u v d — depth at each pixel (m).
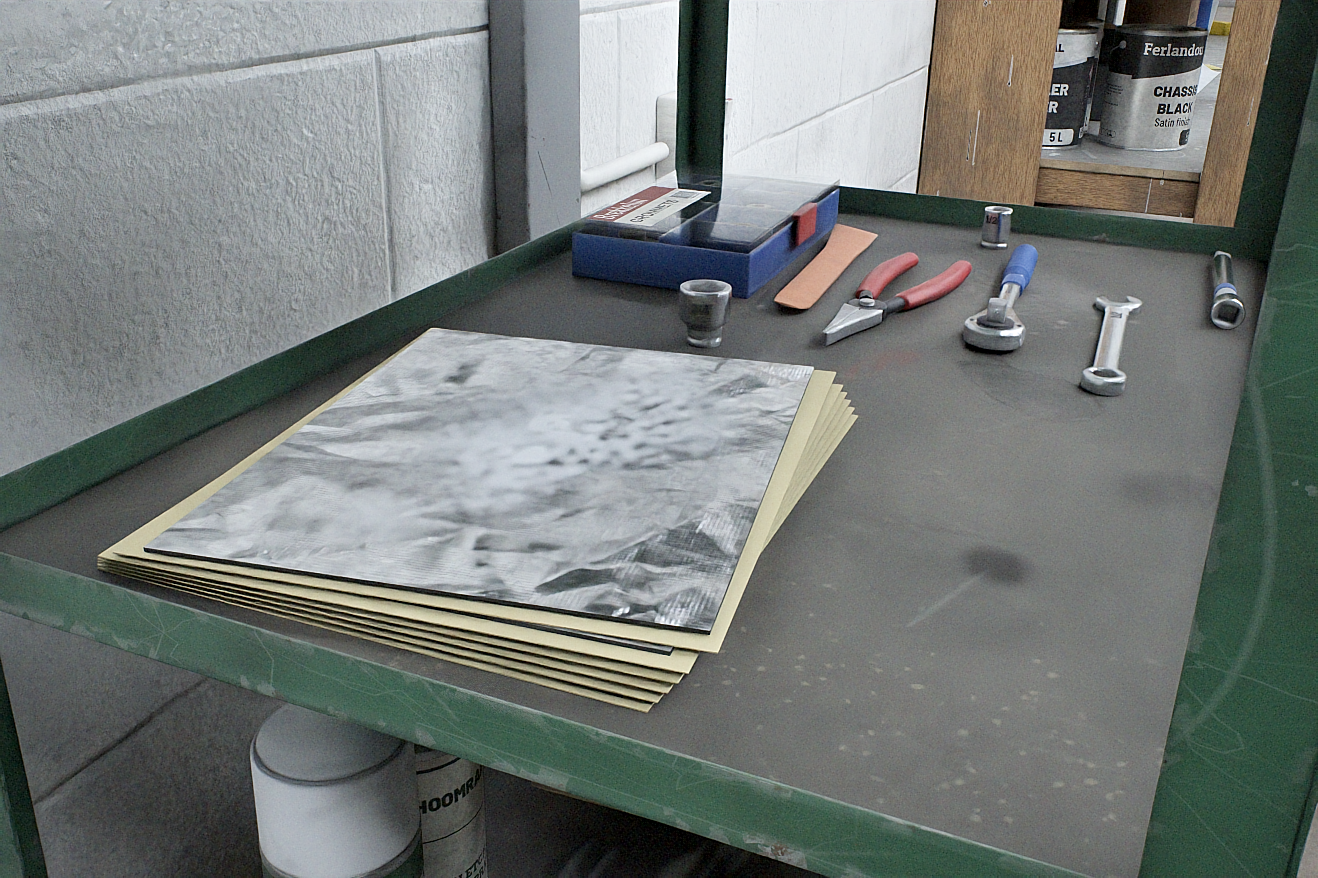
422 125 0.987
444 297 0.733
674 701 0.388
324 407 0.563
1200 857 0.276
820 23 1.839
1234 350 0.702
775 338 0.708
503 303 0.758
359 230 0.937
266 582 0.426
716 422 0.548
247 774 0.934
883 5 2.126
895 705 0.388
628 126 1.320
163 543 0.439
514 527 0.454
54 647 0.744
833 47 1.918
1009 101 2.464
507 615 0.404
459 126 1.034
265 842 0.512
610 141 1.290
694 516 0.465
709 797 0.332
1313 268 0.226
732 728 0.376
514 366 0.608
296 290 0.884
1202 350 0.701
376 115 0.931
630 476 0.495
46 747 0.753
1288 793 0.263
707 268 0.777
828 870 0.324
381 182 0.952
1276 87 0.843
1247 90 2.289
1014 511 0.513
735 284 0.774
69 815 0.781
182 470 0.534
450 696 0.359
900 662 0.410
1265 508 0.244
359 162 0.923
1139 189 2.447
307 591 0.421
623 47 1.277
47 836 0.768
